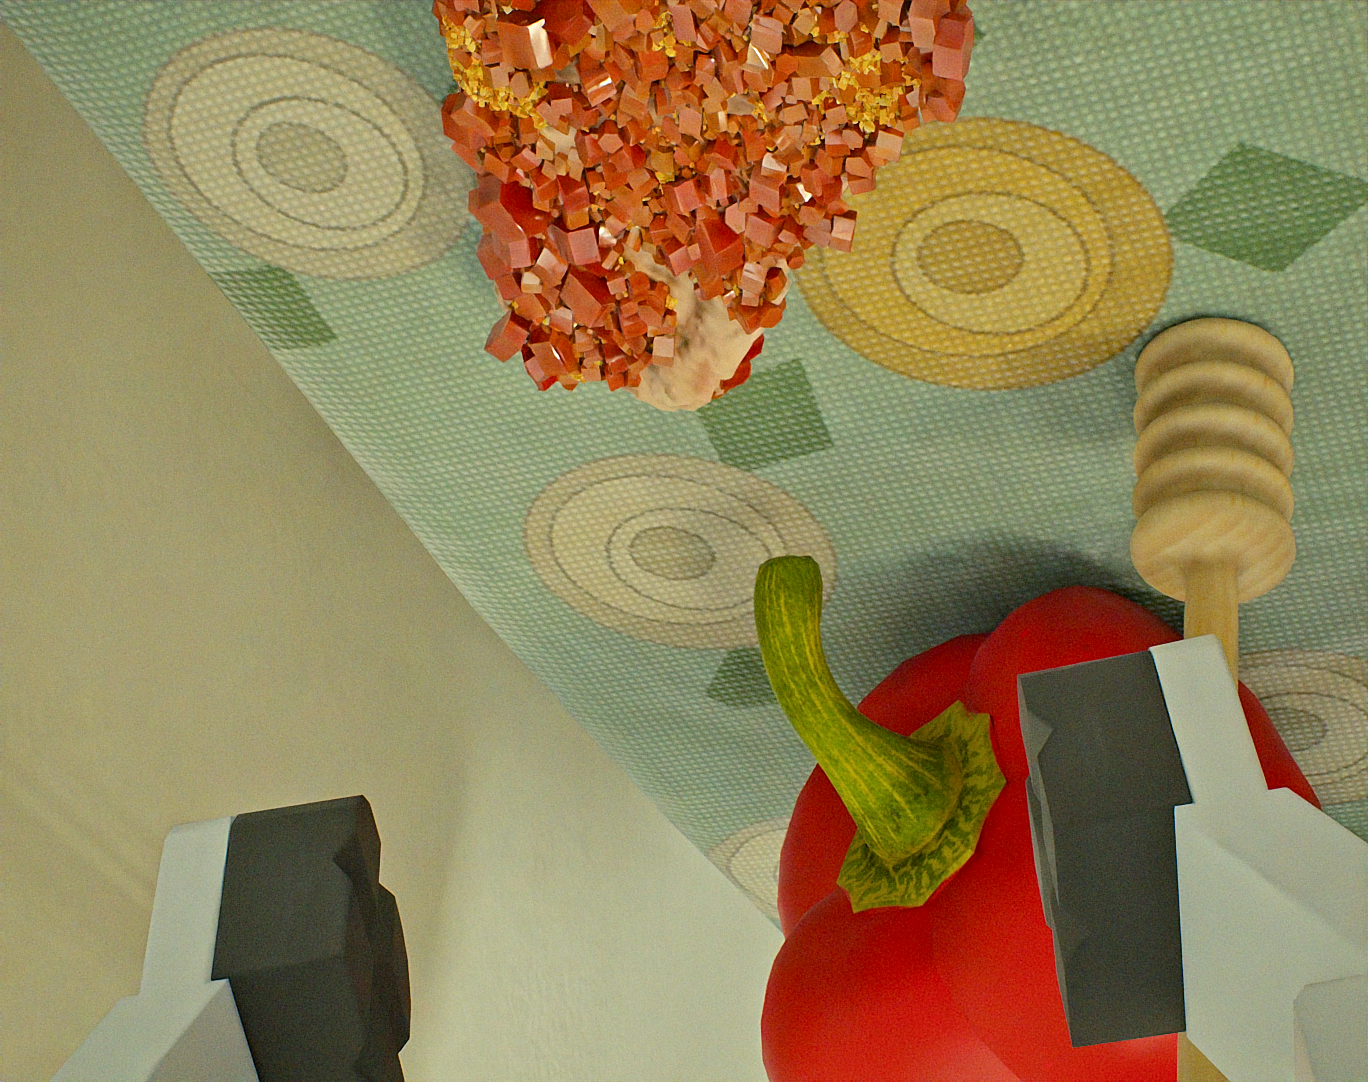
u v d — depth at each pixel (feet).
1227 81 0.953
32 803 1.283
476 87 0.917
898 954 1.144
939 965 1.136
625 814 1.905
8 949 1.254
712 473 1.194
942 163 1.008
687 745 1.399
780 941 2.153
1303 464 1.132
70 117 1.371
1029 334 1.085
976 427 1.140
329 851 0.589
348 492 1.592
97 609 1.347
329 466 1.574
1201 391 1.049
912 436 1.152
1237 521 1.018
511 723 1.756
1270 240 1.019
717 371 0.996
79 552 1.339
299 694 1.517
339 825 0.595
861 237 1.049
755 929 2.107
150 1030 0.553
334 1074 0.580
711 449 1.179
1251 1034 0.558
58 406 1.335
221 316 1.483
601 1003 1.836
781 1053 1.160
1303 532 1.173
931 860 1.159
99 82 1.034
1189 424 1.040
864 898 1.176
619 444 1.184
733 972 2.057
